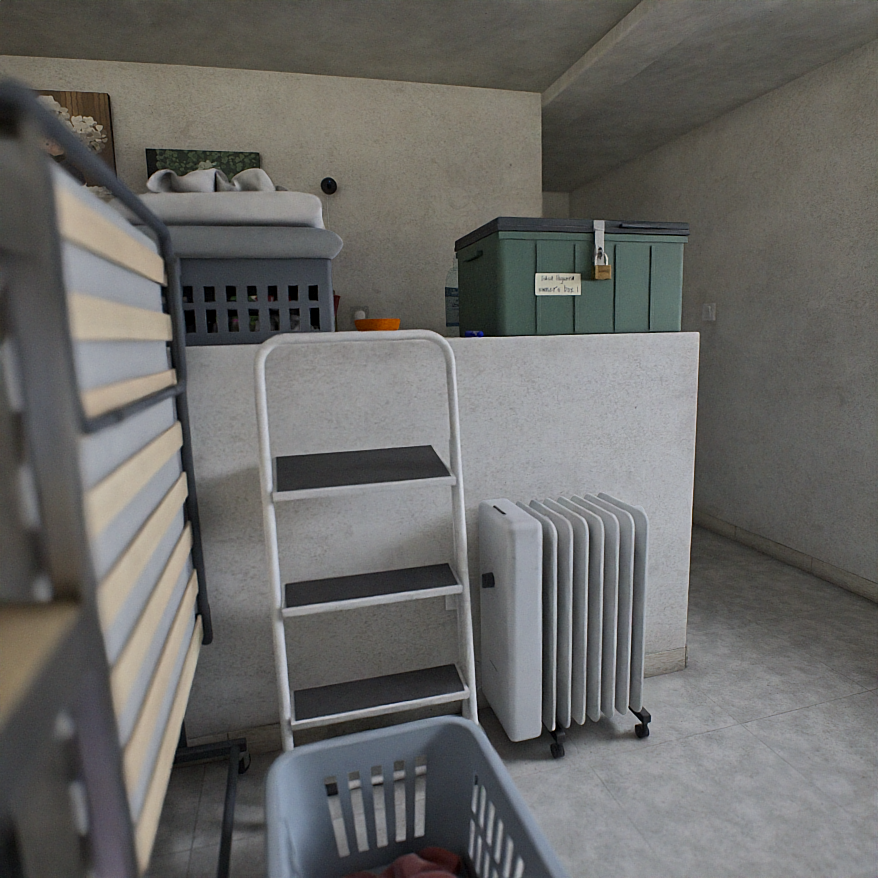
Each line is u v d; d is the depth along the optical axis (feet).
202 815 4.293
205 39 6.457
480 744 3.696
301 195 4.508
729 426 9.628
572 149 10.848
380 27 6.351
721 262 9.523
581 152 11.042
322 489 4.117
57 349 1.392
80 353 2.234
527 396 5.114
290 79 7.386
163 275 3.852
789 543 8.596
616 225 5.176
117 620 2.445
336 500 4.815
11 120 1.281
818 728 5.030
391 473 4.367
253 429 4.559
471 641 4.475
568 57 7.173
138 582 2.821
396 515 4.969
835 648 6.290
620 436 5.416
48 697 1.215
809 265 7.924
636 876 3.705
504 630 4.590
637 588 4.811
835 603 7.324
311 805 3.682
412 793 3.879
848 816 4.086
